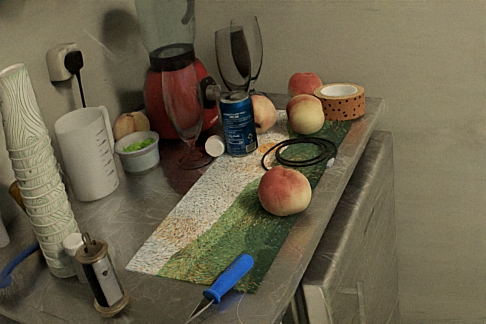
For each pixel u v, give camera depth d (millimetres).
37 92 949
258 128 1145
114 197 953
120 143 1041
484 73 1334
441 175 1483
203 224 880
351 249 999
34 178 660
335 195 981
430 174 1486
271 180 865
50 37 970
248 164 1055
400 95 1393
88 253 646
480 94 1361
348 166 1057
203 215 903
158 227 869
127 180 1007
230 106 1021
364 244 1102
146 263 785
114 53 1218
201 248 824
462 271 1625
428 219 1555
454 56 1325
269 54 1390
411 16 1294
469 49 1312
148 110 1128
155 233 854
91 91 1143
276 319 720
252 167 1045
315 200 952
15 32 851
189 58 1124
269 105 1142
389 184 1330
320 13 1321
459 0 1260
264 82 1429
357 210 1045
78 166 899
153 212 913
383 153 1245
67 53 993
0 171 843
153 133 1066
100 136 919
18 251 785
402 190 1522
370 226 1148
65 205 727
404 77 1369
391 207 1374
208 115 1172
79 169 902
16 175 659
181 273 770
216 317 699
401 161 1480
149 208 924
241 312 710
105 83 1195
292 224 884
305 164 1044
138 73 1333
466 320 1717
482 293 1655
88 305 695
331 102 1196
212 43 1397
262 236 855
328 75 1395
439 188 1503
